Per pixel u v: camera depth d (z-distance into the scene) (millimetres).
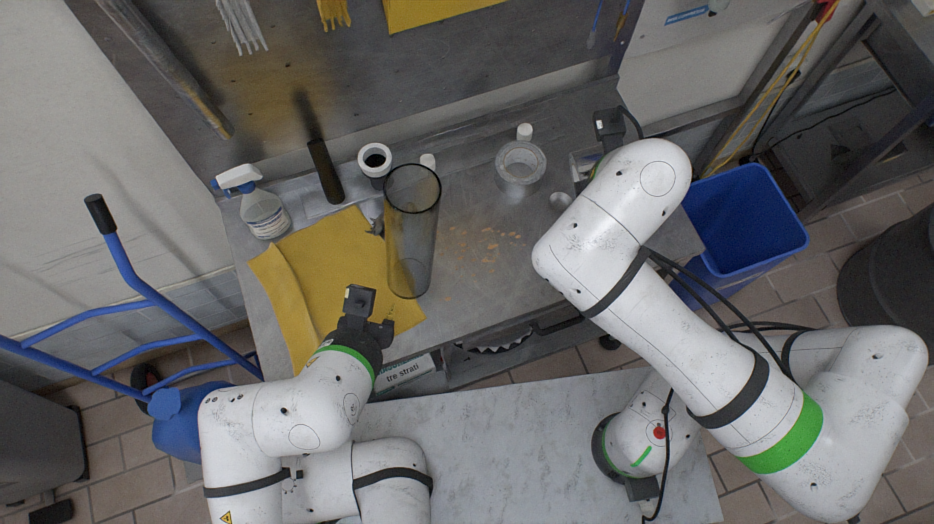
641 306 794
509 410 1450
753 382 795
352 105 1346
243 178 1270
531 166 1556
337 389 862
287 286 1420
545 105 1597
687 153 2330
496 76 1436
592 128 1608
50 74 1073
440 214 1515
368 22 1156
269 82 1201
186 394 1790
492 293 1442
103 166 1311
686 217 1518
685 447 1208
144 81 1095
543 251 811
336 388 863
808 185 2274
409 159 1570
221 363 1934
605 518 1367
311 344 1388
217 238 1710
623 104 1636
